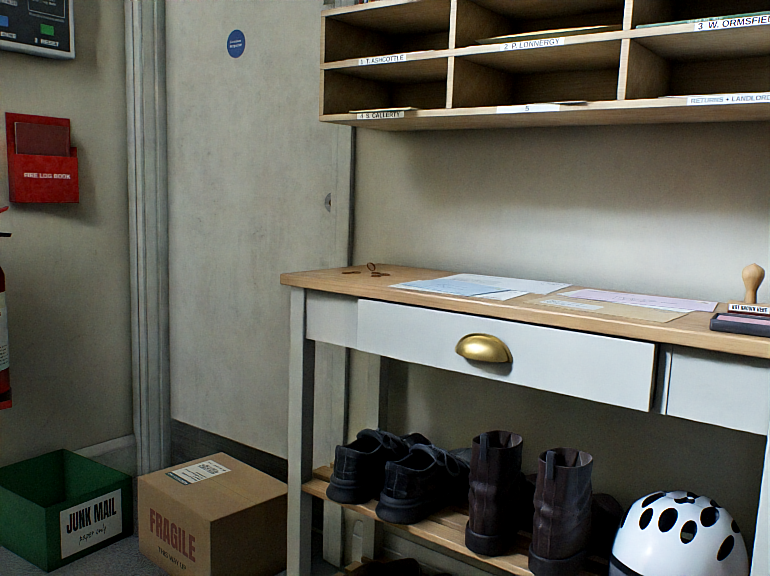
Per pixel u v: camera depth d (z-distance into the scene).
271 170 1.920
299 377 1.373
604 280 1.313
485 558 1.156
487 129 1.429
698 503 1.092
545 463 1.070
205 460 1.924
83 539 1.794
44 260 1.998
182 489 1.737
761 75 1.118
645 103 1.012
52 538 1.721
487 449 1.129
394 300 1.194
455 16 1.186
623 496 1.333
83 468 2.027
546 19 1.323
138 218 2.177
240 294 2.050
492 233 1.446
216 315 2.127
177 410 2.297
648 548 1.005
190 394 2.246
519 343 1.062
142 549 1.821
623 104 1.031
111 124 2.112
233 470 1.863
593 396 0.999
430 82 1.492
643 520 1.056
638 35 1.008
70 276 2.066
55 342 2.053
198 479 1.799
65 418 2.107
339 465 1.325
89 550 1.813
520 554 1.160
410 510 1.252
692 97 0.972
